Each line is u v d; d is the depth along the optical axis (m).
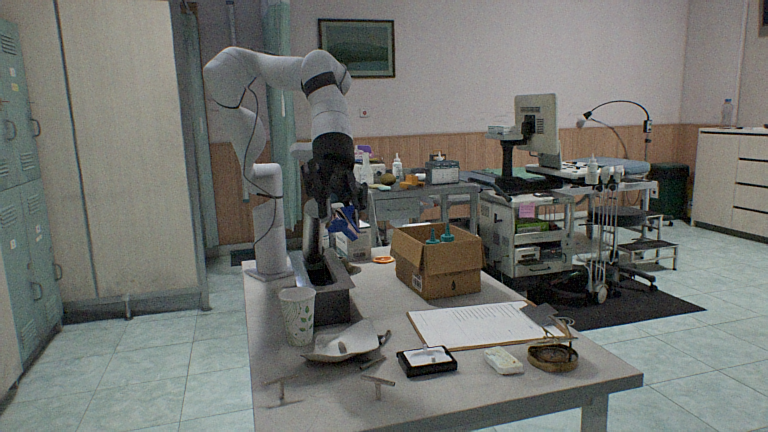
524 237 3.063
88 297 3.149
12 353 2.312
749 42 4.950
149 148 3.100
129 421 2.171
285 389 0.944
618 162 4.334
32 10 2.812
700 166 5.073
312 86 0.972
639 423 2.065
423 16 4.775
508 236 3.101
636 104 5.155
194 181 3.202
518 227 3.082
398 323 1.219
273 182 1.525
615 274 3.427
